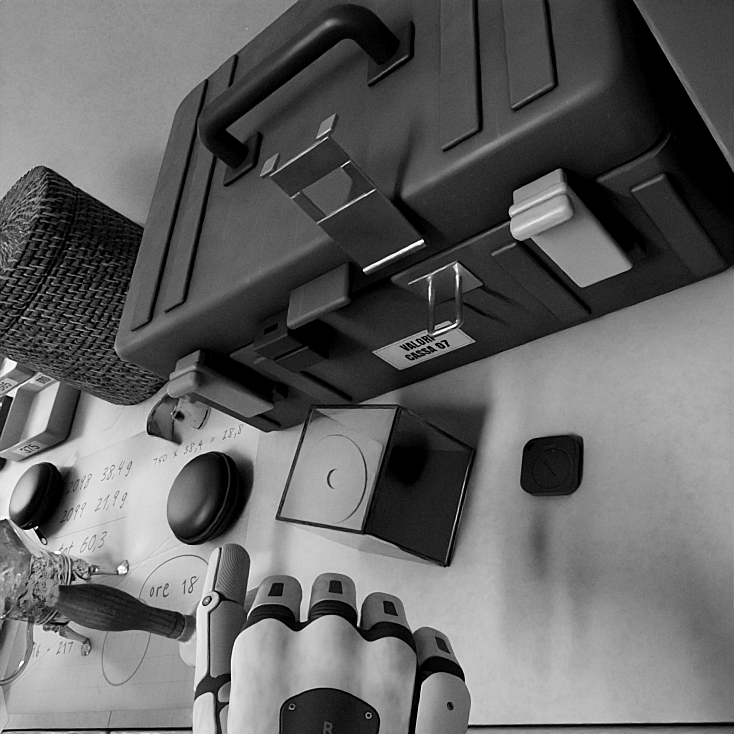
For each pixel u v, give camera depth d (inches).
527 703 14.65
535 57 12.82
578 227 13.49
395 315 17.57
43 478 32.23
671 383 15.44
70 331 27.54
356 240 14.80
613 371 16.50
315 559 20.38
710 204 14.20
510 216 13.40
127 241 28.81
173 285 18.97
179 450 27.67
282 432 23.83
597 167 13.16
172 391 19.18
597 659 14.09
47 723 25.97
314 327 17.88
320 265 16.04
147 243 21.77
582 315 16.89
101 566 26.34
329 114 17.41
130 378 29.73
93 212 28.17
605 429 16.03
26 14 28.72
